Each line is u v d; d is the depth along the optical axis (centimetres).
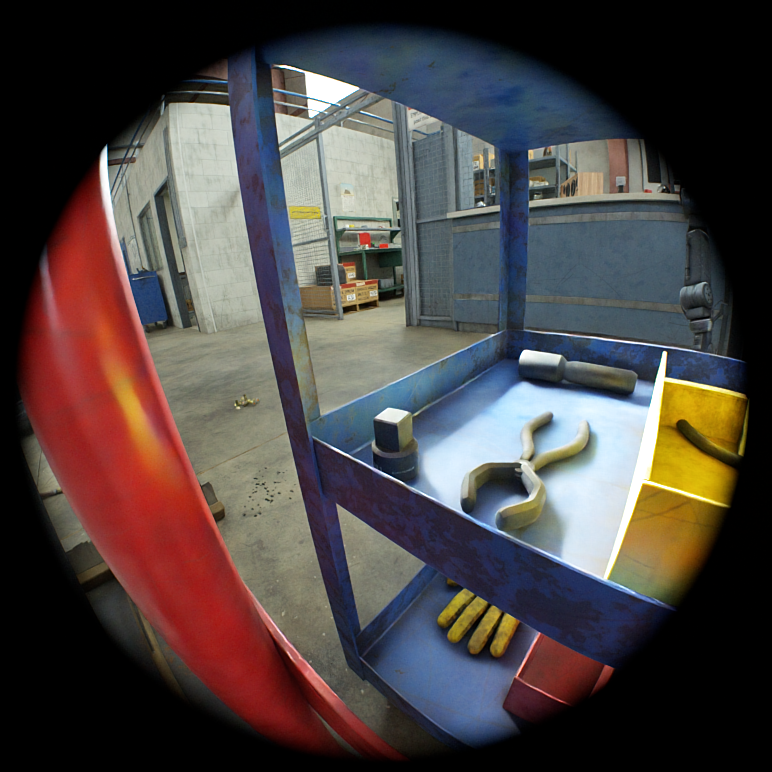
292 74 843.8
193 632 14.9
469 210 244.5
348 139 516.4
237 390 199.9
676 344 187.0
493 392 45.5
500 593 16.9
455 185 260.9
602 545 20.1
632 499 15.0
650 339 193.9
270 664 19.9
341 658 55.3
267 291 22.8
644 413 35.7
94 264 9.8
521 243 50.9
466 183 273.6
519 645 43.2
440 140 258.9
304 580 72.3
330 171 507.1
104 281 10.3
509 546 15.4
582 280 212.4
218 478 113.1
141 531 12.3
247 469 117.3
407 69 22.4
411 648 44.9
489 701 36.5
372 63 21.2
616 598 12.0
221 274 422.5
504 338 57.1
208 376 235.1
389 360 232.0
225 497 102.8
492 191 393.4
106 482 11.2
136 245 609.6
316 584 71.1
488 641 44.5
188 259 397.4
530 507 22.0
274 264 21.0
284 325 22.7
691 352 38.7
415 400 40.7
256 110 17.4
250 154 19.0
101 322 10.2
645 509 11.7
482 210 237.5
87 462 10.6
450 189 263.9
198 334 431.7
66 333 9.3
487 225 245.1
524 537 21.8
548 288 230.5
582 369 42.9
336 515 34.8
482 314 274.9
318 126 338.6
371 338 305.1
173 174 354.7
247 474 114.3
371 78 23.6
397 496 20.6
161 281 533.3
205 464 122.4
